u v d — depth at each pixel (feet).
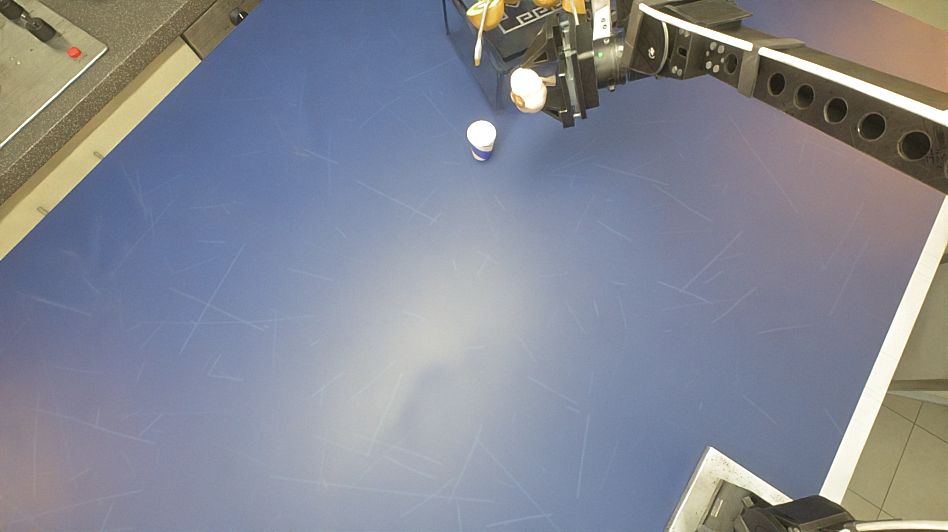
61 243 2.359
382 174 2.417
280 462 2.005
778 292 2.157
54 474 2.022
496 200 2.349
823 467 1.927
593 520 1.897
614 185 2.352
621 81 1.657
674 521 1.848
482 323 2.160
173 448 2.038
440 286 2.221
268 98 2.587
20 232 2.835
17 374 2.162
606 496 1.922
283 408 2.074
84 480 2.010
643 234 2.267
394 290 2.223
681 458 1.956
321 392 2.089
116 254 2.330
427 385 2.083
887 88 0.823
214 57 2.687
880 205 2.270
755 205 2.293
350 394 2.082
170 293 2.257
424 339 2.147
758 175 2.342
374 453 2.004
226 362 2.145
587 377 2.070
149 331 2.203
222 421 2.066
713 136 2.418
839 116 0.955
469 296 2.202
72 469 2.026
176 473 2.006
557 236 2.279
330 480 1.977
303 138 2.500
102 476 2.013
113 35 2.770
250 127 2.533
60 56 2.711
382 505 1.940
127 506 1.973
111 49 2.739
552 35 1.565
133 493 1.988
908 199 2.275
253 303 2.227
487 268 2.241
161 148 2.511
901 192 2.287
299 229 2.337
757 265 2.200
